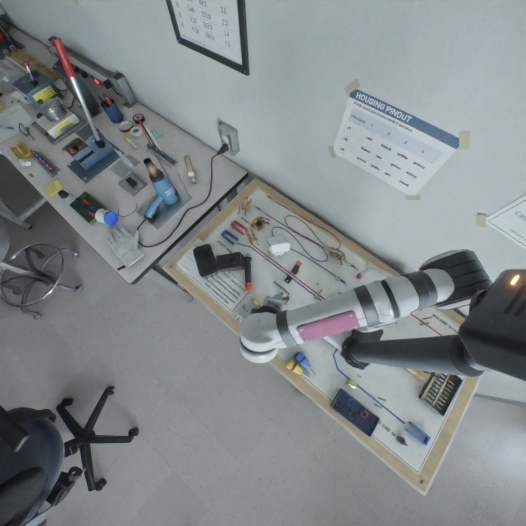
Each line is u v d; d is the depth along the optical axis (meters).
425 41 0.390
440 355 0.296
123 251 0.965
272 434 1.418
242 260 0.907
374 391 0.768
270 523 1.254
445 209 0.612
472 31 0.342
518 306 0.181
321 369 0.795
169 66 0.918
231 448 1.392
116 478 1.333
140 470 1.349
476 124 0.432
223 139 0.990
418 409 0.746
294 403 1.480
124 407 1.475
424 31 0.381
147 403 1.484
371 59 0.467
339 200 0.871
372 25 0.422
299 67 0.582
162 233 1.021
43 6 1.196
